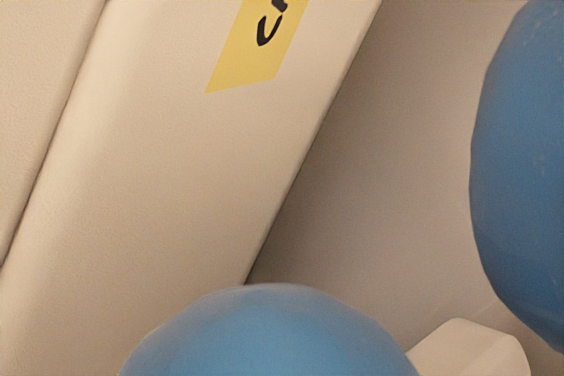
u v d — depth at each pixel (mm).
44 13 157
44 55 162
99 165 185
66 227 189
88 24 165
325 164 251
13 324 195
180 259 220
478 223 82
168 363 67
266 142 218
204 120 199
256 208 229
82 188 186
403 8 237
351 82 245
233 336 66
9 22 153
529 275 79
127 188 194
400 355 70
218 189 215
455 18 230
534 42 79
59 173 182
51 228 187
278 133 219
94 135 181
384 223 244
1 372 200
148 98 184
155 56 179
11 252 187
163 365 67
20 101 163
